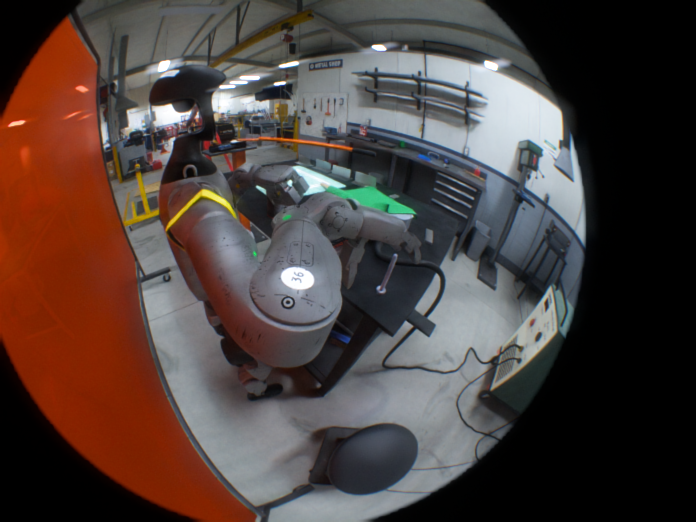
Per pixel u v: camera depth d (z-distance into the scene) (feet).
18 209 0.378
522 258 3.950
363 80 8.164
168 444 0.840
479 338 2.951
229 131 21.320
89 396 0.464
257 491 1.014
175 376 2.899
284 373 3.227
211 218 0.634
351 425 2.185
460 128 5.360
